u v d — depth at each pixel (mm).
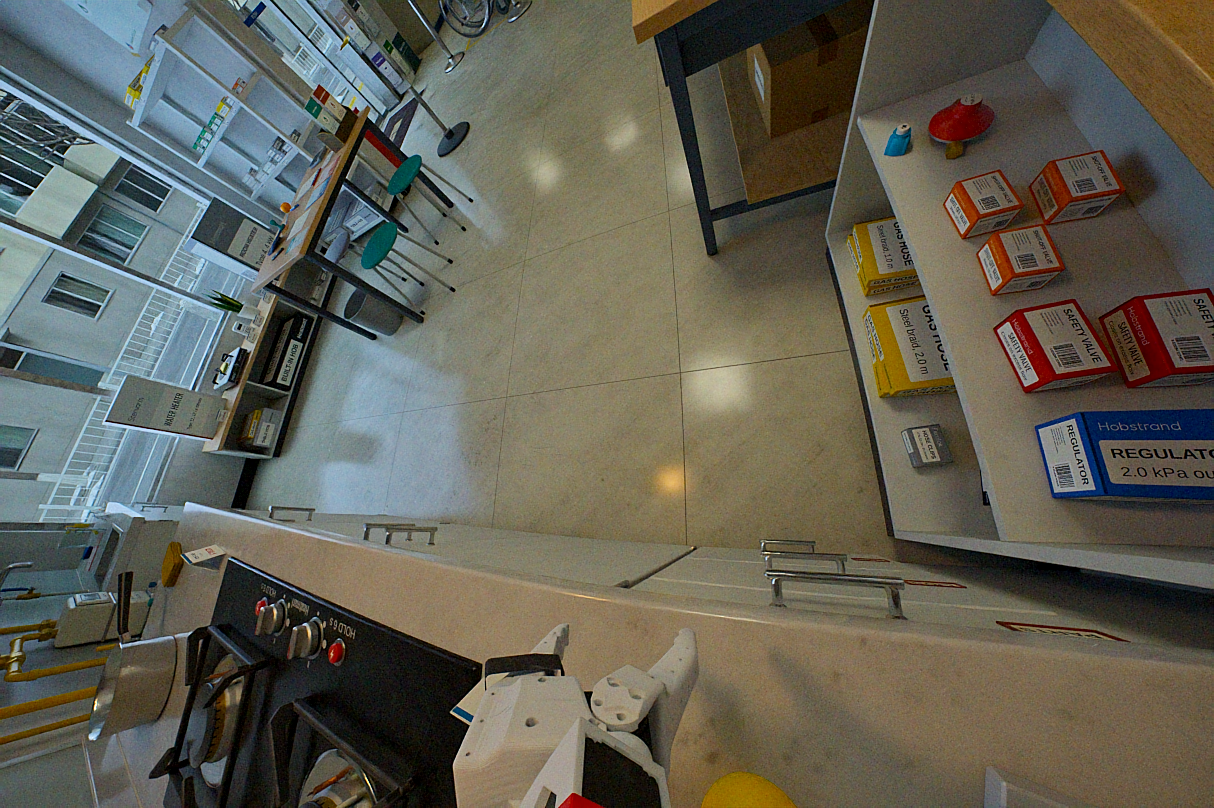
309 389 2681
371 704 337
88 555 1681
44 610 1244
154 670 596
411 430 1820
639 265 1417
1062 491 361
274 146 2225
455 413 1684
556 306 1573
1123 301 390
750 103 1130
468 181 2426
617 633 254
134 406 2007
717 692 212
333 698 367
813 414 950
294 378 2735
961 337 469
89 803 533
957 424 699
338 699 362
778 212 1186
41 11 1658
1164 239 381
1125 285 393
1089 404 382
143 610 1158
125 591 662
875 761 166
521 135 2273
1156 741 125
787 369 1021
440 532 896
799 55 829
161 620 740
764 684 202
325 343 2799
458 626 324
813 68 852
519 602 301
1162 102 177
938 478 689
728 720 204
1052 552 312
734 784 162
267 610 453
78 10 1663
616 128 1789
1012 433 412
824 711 184
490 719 110
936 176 546
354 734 336
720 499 1005
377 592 393
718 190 1342
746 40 665
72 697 741
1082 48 436
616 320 1387
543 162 2021
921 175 559
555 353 1488
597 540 966
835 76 865
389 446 1878
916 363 709
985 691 155
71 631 1003
